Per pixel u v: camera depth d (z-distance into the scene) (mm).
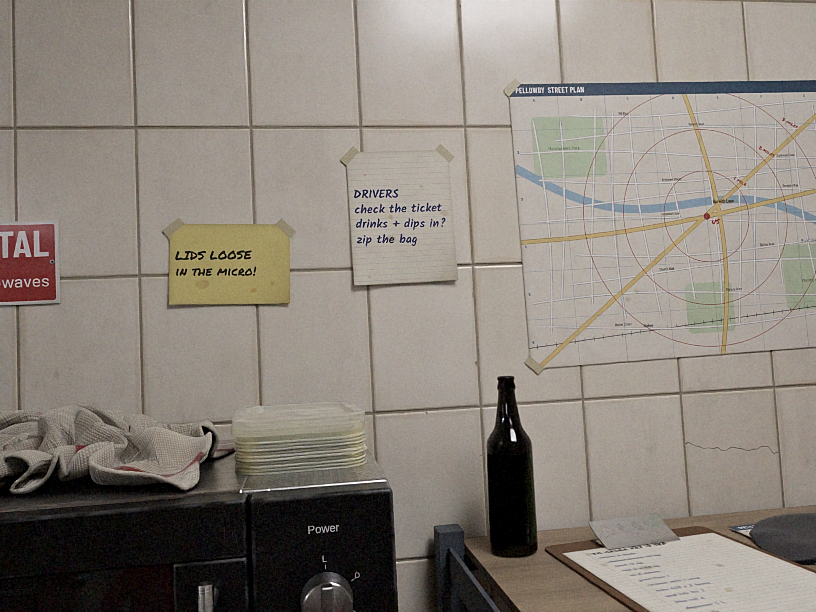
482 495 973
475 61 1016
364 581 534
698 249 1045
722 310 1044
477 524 969
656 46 1061
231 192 951
